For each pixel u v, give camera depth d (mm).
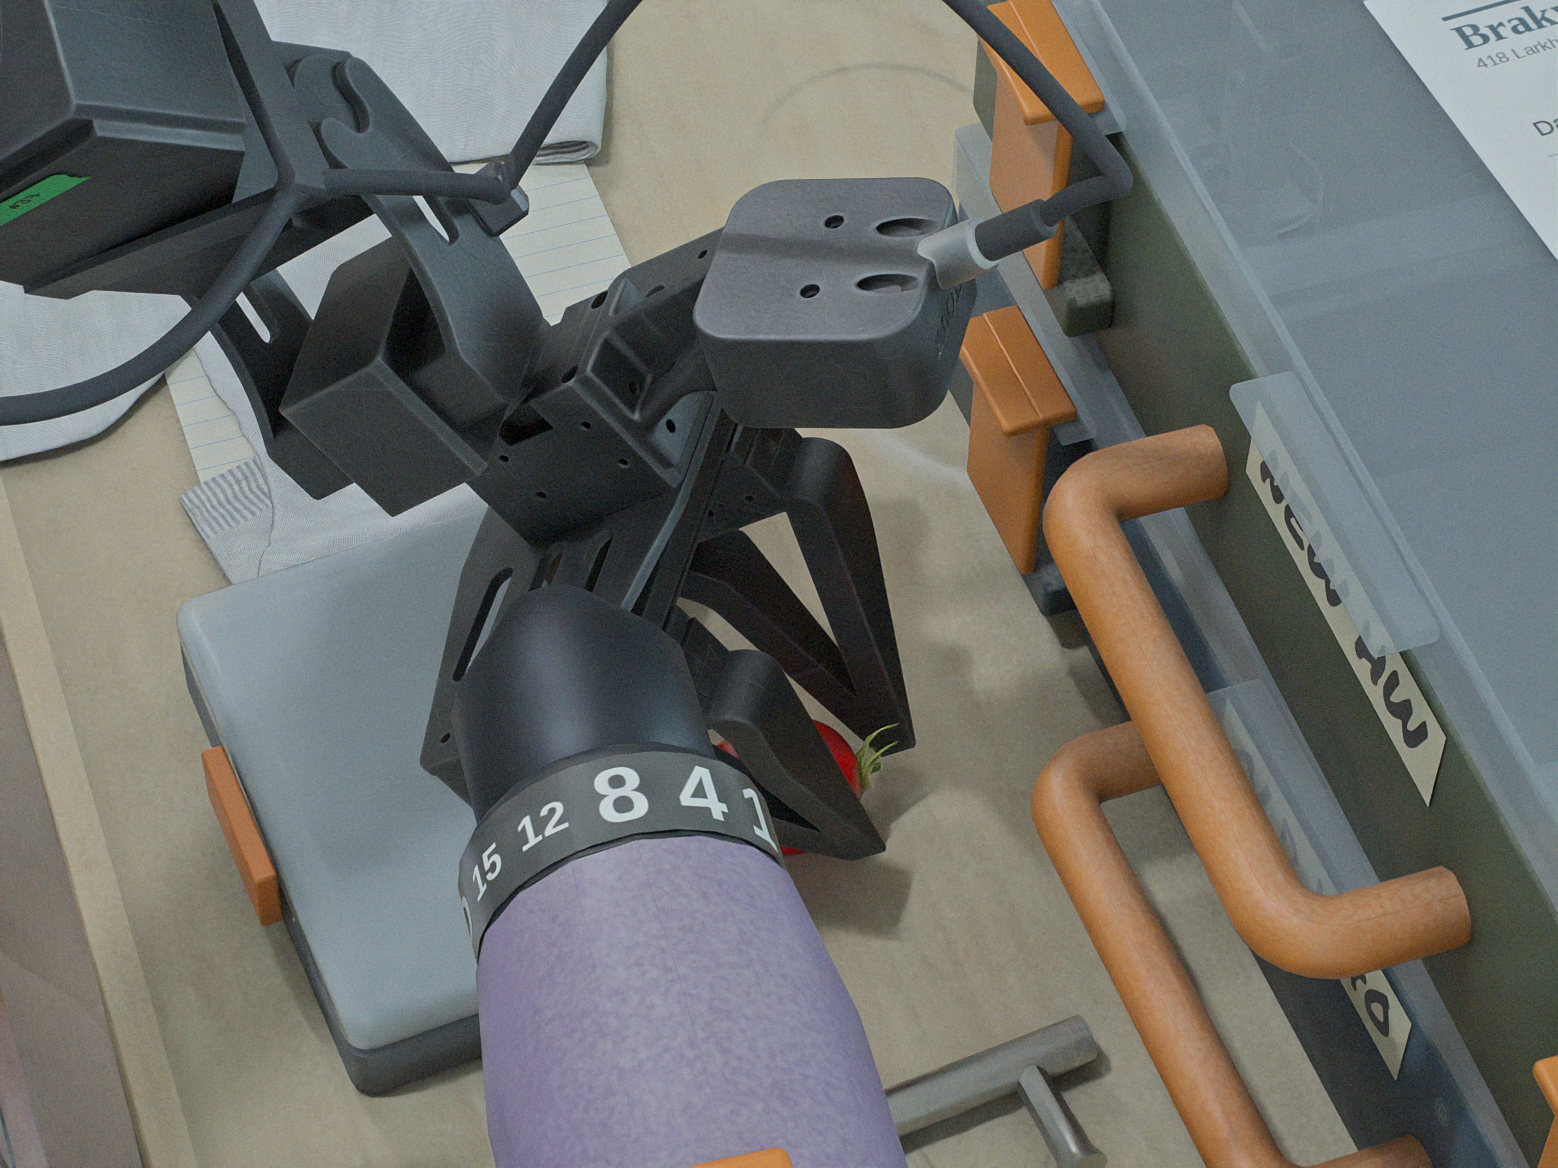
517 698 610
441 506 893
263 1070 821
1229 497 778
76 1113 1735
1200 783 720
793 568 916
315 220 732
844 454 827
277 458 761
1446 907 702
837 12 1047
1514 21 783
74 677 891
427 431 742
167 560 914
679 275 831
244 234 722
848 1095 554
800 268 724
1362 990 778
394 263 758
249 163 709
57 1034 1763
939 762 878
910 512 928
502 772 605
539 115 743
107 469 933
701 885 574
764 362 717
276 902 825
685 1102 544
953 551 920
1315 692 755
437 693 776
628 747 595
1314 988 807
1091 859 815
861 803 870
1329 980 797
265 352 767
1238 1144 769
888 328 705
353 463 752
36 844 1833
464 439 745
